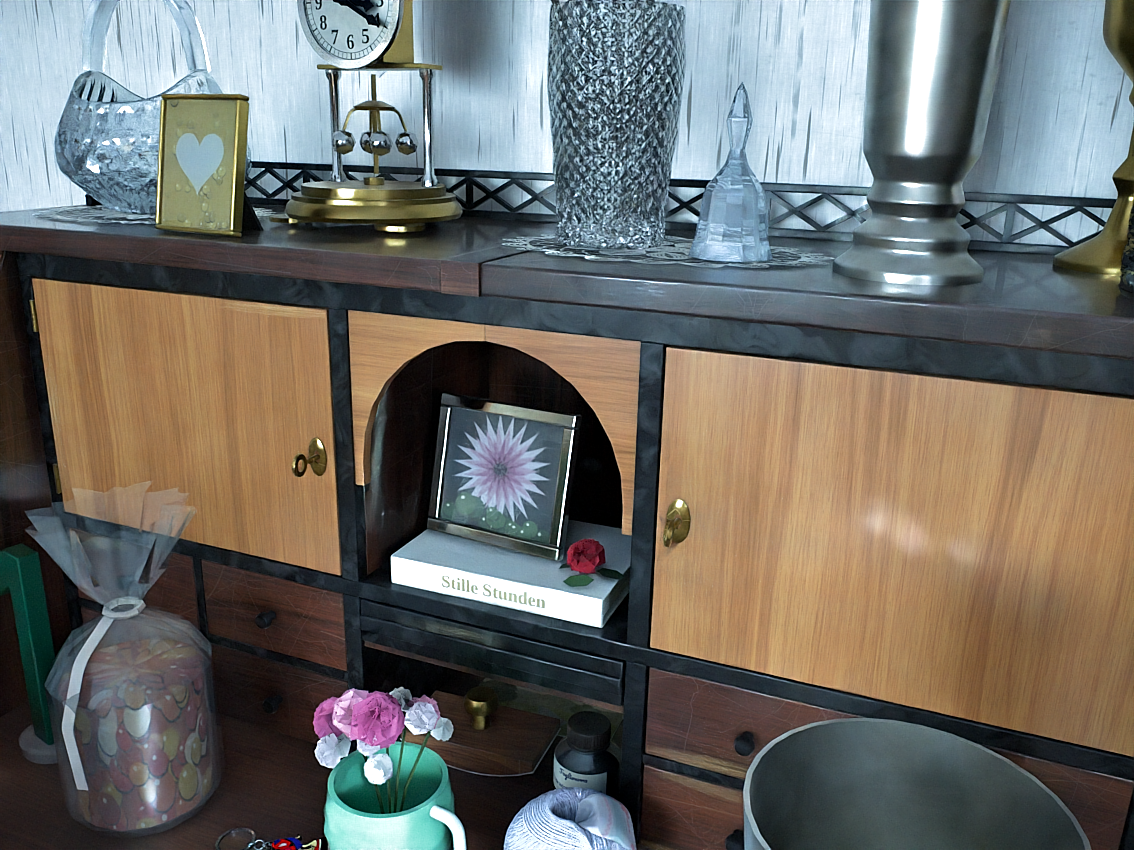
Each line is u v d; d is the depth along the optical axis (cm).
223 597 85.4
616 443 66.1
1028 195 73.3
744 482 63.0
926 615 60.6
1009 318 51.0
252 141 103.0
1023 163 75.2
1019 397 55.1
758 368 60.6
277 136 101.6
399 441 81.3
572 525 84.3
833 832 39.9
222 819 76.5
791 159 82.0
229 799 78.7
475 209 94.9
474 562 76.9
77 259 81.1
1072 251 67.2
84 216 86.4
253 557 82.4
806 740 38.5
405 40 79.5
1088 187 73.9
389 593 77.4
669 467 64.8
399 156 96.6
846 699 64.3
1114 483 54.3
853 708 64.3
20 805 77.4
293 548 80.2
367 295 70.6
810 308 55.0
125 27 105.6
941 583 59.7
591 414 91.8
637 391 64.5
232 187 71.7
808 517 61.9
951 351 55.8
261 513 80.6
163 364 80.4
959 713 61.5
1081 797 60.0
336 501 77.1
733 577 65.2
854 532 61.0
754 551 64.0
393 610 77.6
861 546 61.1
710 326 61.1
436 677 93.6
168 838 74.3
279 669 85.0
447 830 69.3
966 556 58.6
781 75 80.5
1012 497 56.7
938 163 56.9
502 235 78.1
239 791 79.7
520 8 87.7
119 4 105.1
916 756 38.8
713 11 81.2
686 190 86.2
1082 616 56.9
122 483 86.3
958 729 61.8
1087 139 73.1
